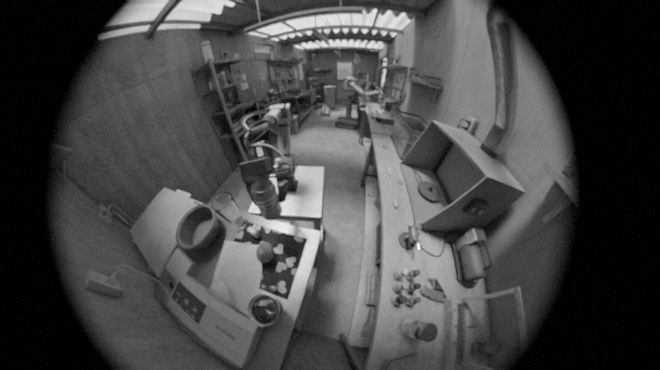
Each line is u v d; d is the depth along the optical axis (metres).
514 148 0.222
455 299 0.275
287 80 3.138
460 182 0.525
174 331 0.205
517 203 0.215
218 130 1.727
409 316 0.311
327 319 0.857
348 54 3.824
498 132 0.253
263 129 0.345
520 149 0.191
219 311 0.277
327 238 1.370
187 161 1.355
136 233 0.506
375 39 1.873
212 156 1.747
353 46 2.869
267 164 0.302
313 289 1.040
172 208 0.650
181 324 0.255
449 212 0.405
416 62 1.044
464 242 0.381
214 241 0.508
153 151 0.889
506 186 0.214
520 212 0.196
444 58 0.560
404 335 0.269
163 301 0.294
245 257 0.463
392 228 0.562
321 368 0.323
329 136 2.931
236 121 1.703
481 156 0.319
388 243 0.517
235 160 2.260
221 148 1.882
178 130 1.120
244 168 0.285
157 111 0.796
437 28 0.463
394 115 1.569
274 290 0.366
